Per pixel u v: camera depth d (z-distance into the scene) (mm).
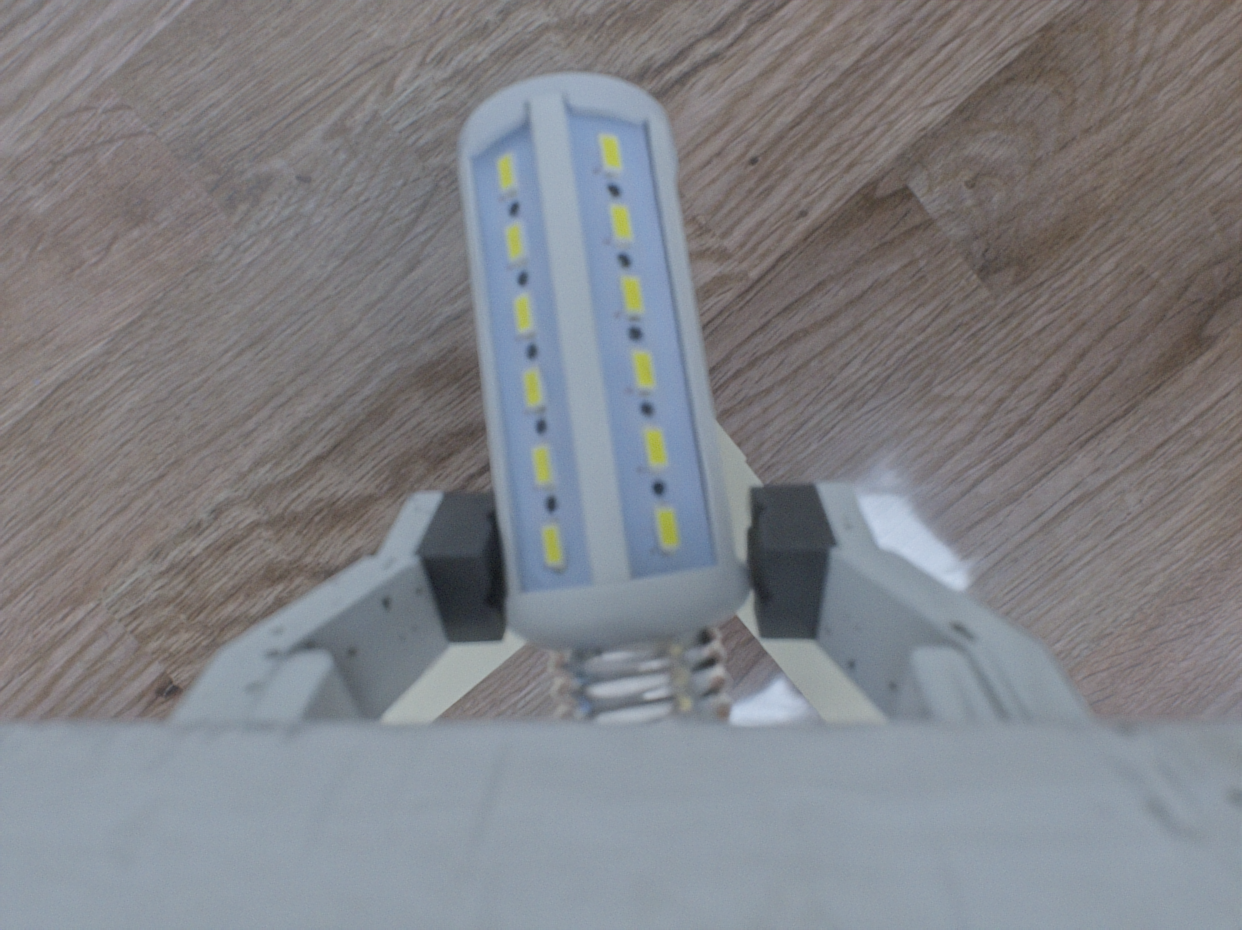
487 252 92
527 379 85
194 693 64
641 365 84
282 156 204
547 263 85
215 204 205
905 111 208
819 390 215
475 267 92
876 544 78
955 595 69
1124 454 220
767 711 225
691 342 87
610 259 86
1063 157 211
